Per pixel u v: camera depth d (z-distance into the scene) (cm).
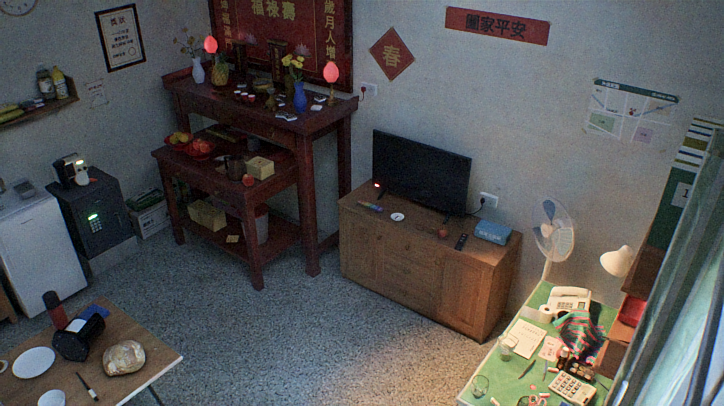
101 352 251.3
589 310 270.2
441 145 347.1
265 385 324.2
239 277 412.2
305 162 357.8
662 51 242.1
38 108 361.0
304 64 388.5
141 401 313.5
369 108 371.0
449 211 346.8
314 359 341.7
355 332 361.6
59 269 374.1
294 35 381.9
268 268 421.3
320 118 345.0
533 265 343.1
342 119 377.2
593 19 255.5
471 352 344.5
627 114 265.3
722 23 221.2
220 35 432.1
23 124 370.3
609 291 316.1
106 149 431.8
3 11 330.5
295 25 377.1
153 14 425.1
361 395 317.3
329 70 355.2
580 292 268.2
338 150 393.4
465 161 322.2
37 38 358.3
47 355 248.0
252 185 356.3
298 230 426.4
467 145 334.7
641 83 254.5
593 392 223.1
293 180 389.6
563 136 292.5
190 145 394.7
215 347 350.9
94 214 395.5
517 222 336.5
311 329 364.5
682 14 229.9
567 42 268.5
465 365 335.3
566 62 273.4
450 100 327.9
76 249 413.5
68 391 231.1
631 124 266.2
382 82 354.1
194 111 413.8
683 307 111.7
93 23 387.5
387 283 377.6
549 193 313.4
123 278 411.9
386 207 364.5
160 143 473.4
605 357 173.9
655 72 248.2
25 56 355.8
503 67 296.7
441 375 329.0
